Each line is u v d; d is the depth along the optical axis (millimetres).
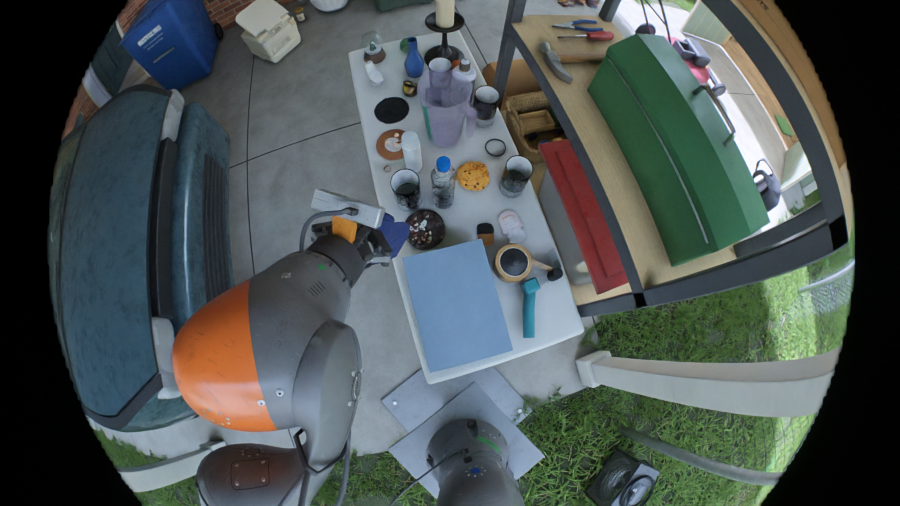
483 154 983
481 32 2117
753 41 182
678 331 1564
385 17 2156
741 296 1623
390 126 1004
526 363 1518
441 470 637
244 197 1718
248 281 260
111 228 760
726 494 1179
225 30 2197
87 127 793
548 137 1177
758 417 1341
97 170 776
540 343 836
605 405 1458
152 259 879
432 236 888
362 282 1606
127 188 832
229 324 204
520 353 829
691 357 1498
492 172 967
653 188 577
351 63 1086
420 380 1474
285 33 1872
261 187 1737
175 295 937
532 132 1137
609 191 617
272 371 202
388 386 1473
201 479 190
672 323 1577
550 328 847
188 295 965
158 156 998
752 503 1043
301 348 220
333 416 220
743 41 198
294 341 220
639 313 1565
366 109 1022
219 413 185
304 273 294
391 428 1415
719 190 437
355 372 247
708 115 462
